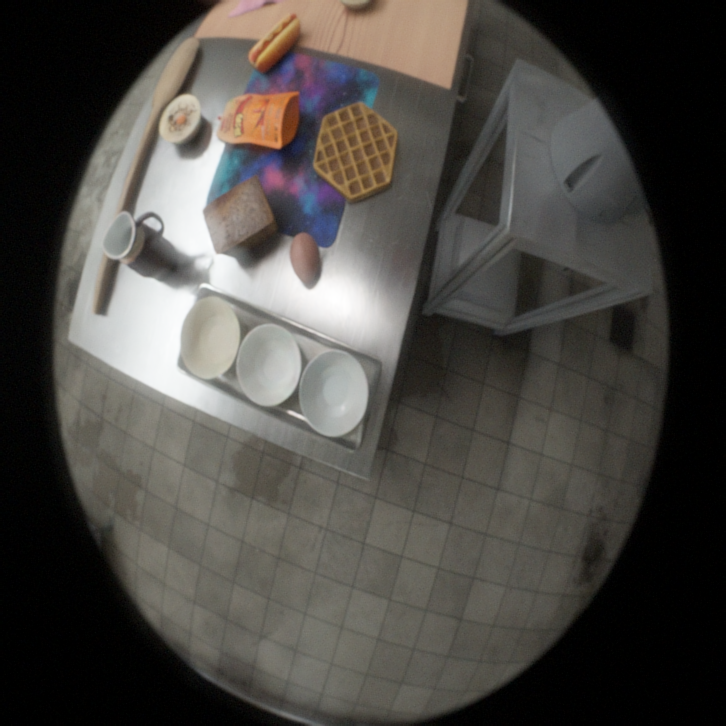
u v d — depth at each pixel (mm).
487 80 1474
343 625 1277
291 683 1251
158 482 1327
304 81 588
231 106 566
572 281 1390
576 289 1387
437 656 1261
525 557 1295
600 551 1288
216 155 579
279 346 535
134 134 587
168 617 1273
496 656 1255
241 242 498
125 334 553
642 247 540
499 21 1514
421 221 566
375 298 556
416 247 562
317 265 527
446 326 1376
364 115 560
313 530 1312
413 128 581
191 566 1297
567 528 1302
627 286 564
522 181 549
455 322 1377
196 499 1322
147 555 1299
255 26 602
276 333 512
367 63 593
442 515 1314
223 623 1276
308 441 537
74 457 1333
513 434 1339
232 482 1328
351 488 1325
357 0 570
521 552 1297
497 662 1252
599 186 480
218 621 1276
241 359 498
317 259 523
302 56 593
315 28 599
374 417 540
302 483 1328
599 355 1363
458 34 597
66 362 1371
